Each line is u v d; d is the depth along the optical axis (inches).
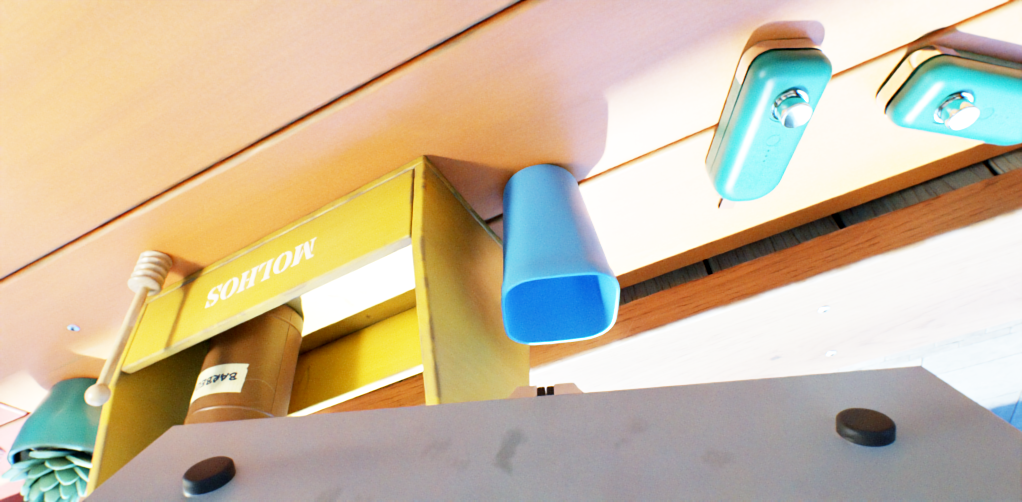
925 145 15.12
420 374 21.45
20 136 12.70
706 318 16.84
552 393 5.43
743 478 2.45
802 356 19.03
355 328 18.63
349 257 12.99
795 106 11.92
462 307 12.51
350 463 2.92
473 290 13.37
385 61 12.08
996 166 16.10
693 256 17.79
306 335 18.69
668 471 2.55
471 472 2.72
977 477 2.28
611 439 2.86
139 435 15.12
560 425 3.04
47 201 14.12
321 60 11.95
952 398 2.85
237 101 12.50
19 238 14.95
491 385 12.31
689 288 17.46
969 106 12.32
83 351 18.88
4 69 11.54
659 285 18.88
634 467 2.61
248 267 15.02
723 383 3.28
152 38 11.31
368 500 2.60
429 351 10.76
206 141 13.20
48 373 19.66
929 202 15.60
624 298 19.21
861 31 12.47
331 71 12.15
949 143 15.14
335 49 11.79
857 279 15.99
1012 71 12.74
